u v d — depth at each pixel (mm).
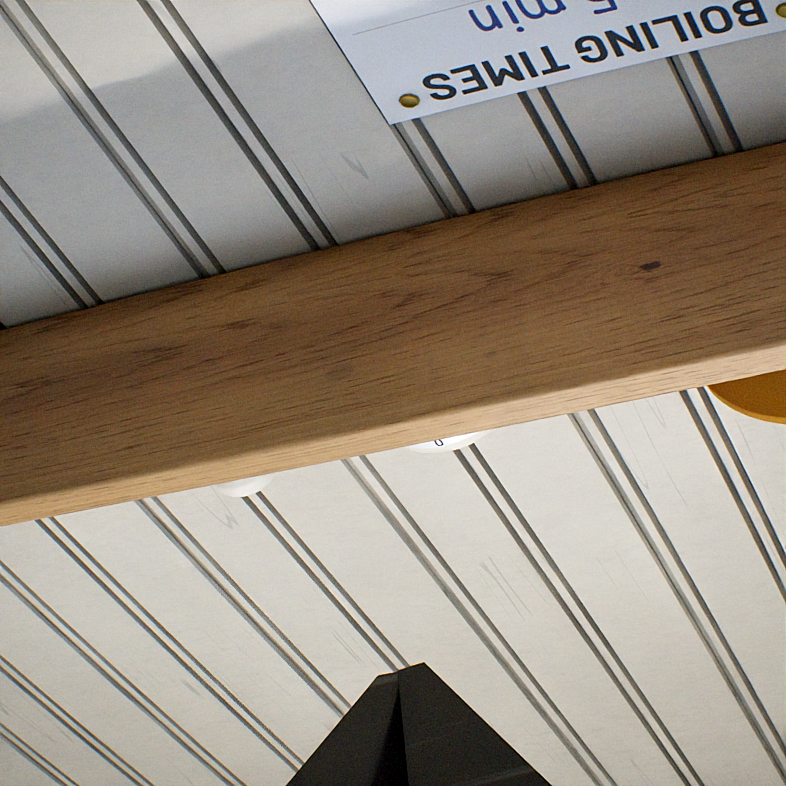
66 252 898
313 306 839
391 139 826
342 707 1228
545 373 730
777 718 1208
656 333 724
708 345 705
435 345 776
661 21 757
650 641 1138
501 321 772
